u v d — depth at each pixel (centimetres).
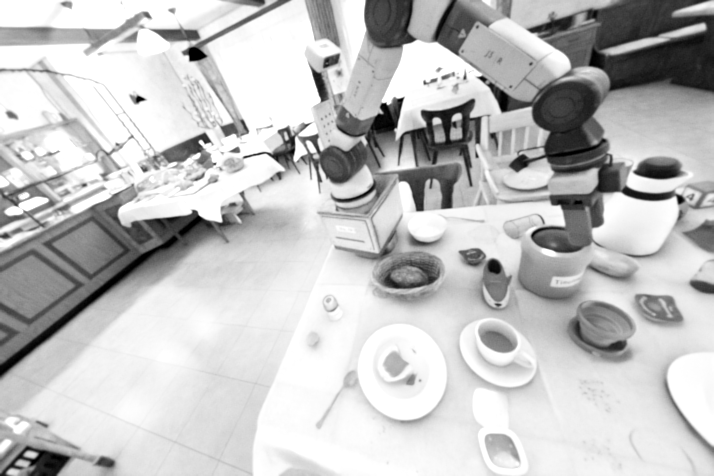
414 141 285.9
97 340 212.3
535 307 57.8
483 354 49.2
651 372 43.1
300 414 53.9
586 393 43.2
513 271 67.2
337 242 85.3
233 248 274.9
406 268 71.8
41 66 353.3
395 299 71.0
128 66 433.8
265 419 55.2
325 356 63.1
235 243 283.2
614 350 46.9
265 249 253.2
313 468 58.2
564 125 32.6
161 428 133.7
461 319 60.5
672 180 50.2
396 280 71.4
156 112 471.9
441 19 36.5
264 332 166.4
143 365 174.0
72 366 194.8
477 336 49.1
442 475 40.4
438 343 57.6
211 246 295.0
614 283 57.0
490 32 33.5
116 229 290.5
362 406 51.7
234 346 164.2
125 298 255.4
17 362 219.8
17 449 125.7
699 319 47.1
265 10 385.9
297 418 53.4
